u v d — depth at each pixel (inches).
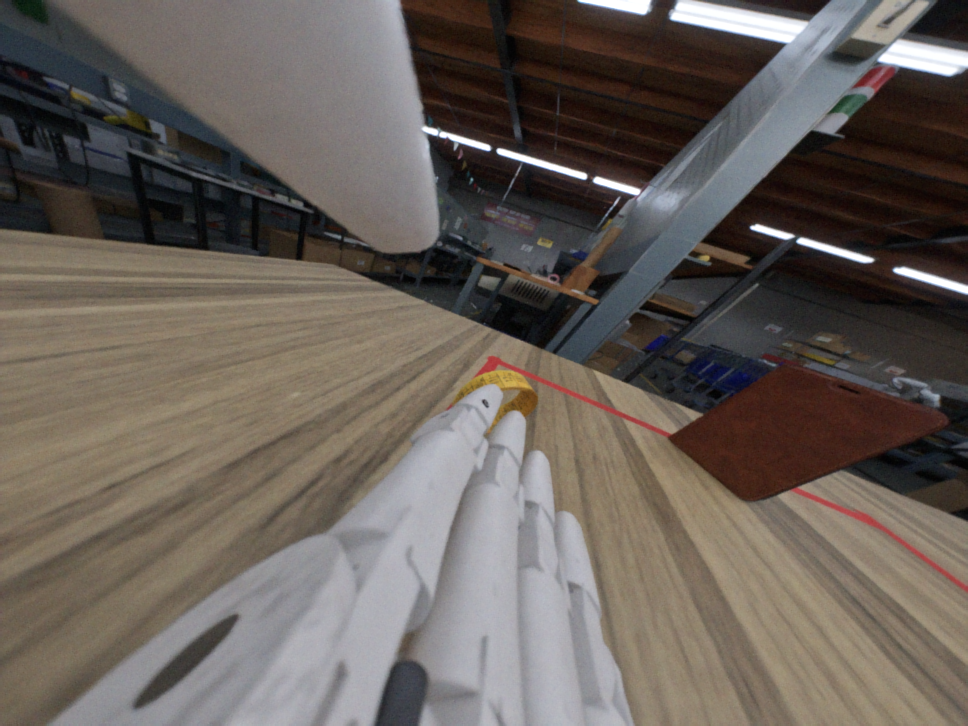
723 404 8.78
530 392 5.67
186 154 55.98
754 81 28.61
